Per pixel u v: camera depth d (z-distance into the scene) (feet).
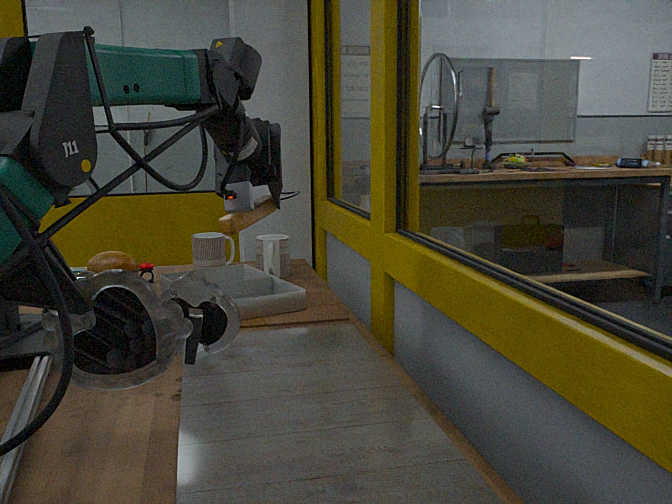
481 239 14.659
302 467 2.094
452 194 14.305
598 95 14.611
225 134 2.561
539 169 13.247
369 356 3.139
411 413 2.490
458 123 13.972
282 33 6.147
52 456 2.199
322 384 2.793
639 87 14.793
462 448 2.216
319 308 3.988
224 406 2.578
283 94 6.255
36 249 1.494
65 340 1.483
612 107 14.742
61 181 1.637
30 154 1.580
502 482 1.996
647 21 14.528
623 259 15.094
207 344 3.169
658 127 15.090
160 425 2.425
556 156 14.671
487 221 14.608
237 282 4.220
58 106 1.613
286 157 6.375
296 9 6.133
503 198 14.586
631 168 13.444
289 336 3.470
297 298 3.915
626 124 14.897
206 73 2.279
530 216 13.681
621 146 14.976
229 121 2.500
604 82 14.583
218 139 2.601
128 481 2.032
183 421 2.446
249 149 2.713
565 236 15.104
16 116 1.634
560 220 14.998
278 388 2.755
